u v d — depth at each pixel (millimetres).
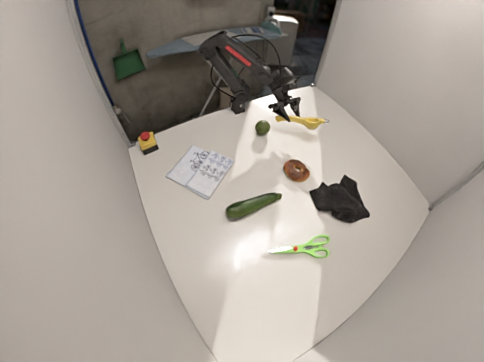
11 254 65
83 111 341
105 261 224
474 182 377
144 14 930
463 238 267
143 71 1293
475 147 375
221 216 632
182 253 558
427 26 350
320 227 622
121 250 299
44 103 173
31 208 113
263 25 1425
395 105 698
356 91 869
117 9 785
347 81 888
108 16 786
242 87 782
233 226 615
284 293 505
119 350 127
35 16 104
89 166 304
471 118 357
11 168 93
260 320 459
